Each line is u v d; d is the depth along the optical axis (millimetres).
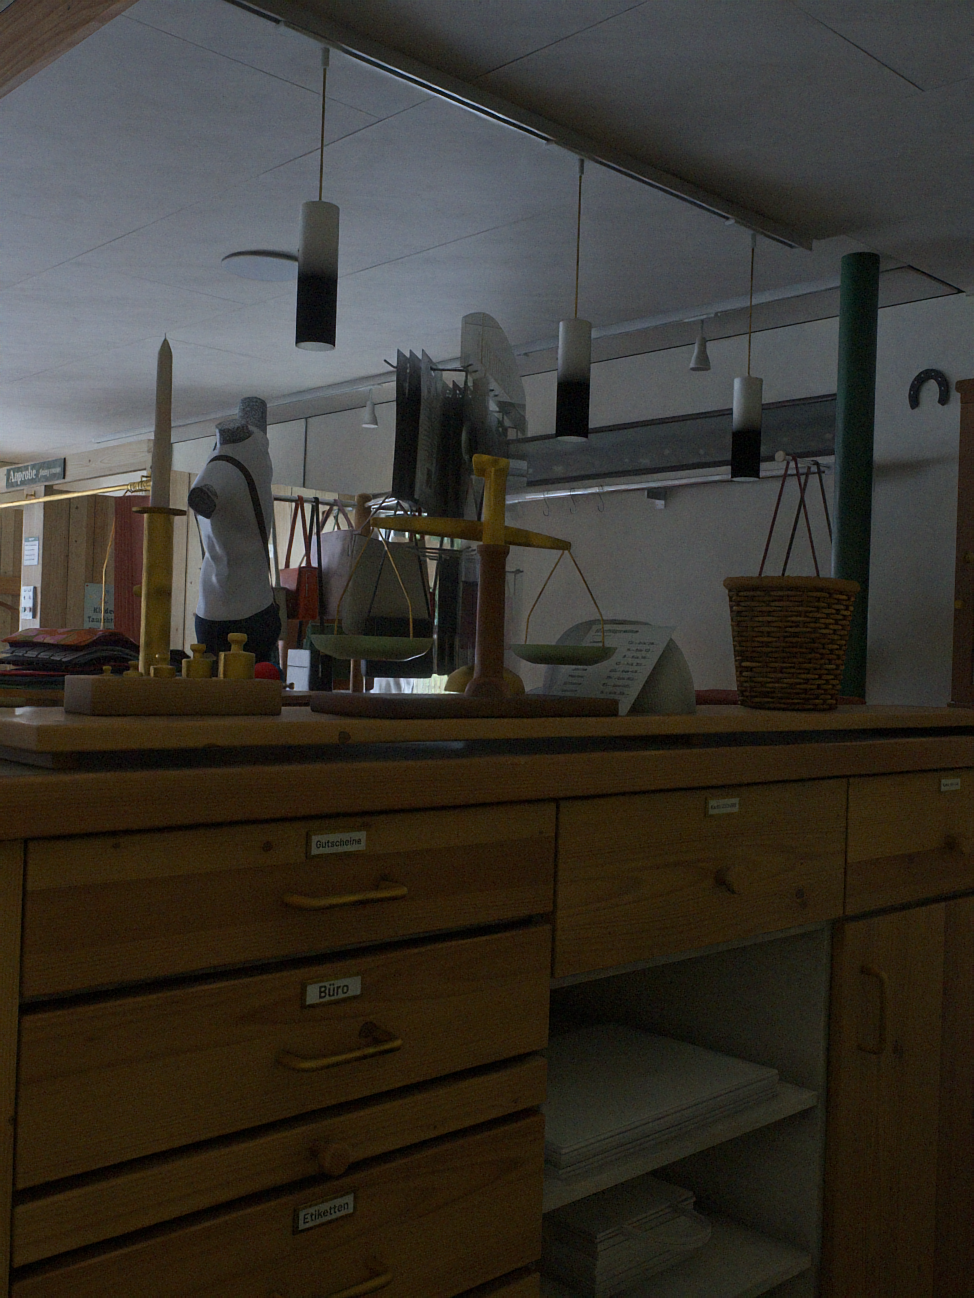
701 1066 1569
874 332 3455
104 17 2283
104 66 2491
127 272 3869
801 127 2663
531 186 3047
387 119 2692
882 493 3961
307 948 1015
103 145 2888
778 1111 1523
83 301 4216
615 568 4744
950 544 3795
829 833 1543
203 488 3465
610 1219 1479
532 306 4085
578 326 2726
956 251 3417
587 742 1394
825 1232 1581
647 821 1304
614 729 1281
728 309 3932
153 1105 924
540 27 2279
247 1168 981
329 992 1028
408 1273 1095
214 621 3594
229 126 2759
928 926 1718
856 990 1594
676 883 1339
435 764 1086
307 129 2761
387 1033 1054
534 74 2462
